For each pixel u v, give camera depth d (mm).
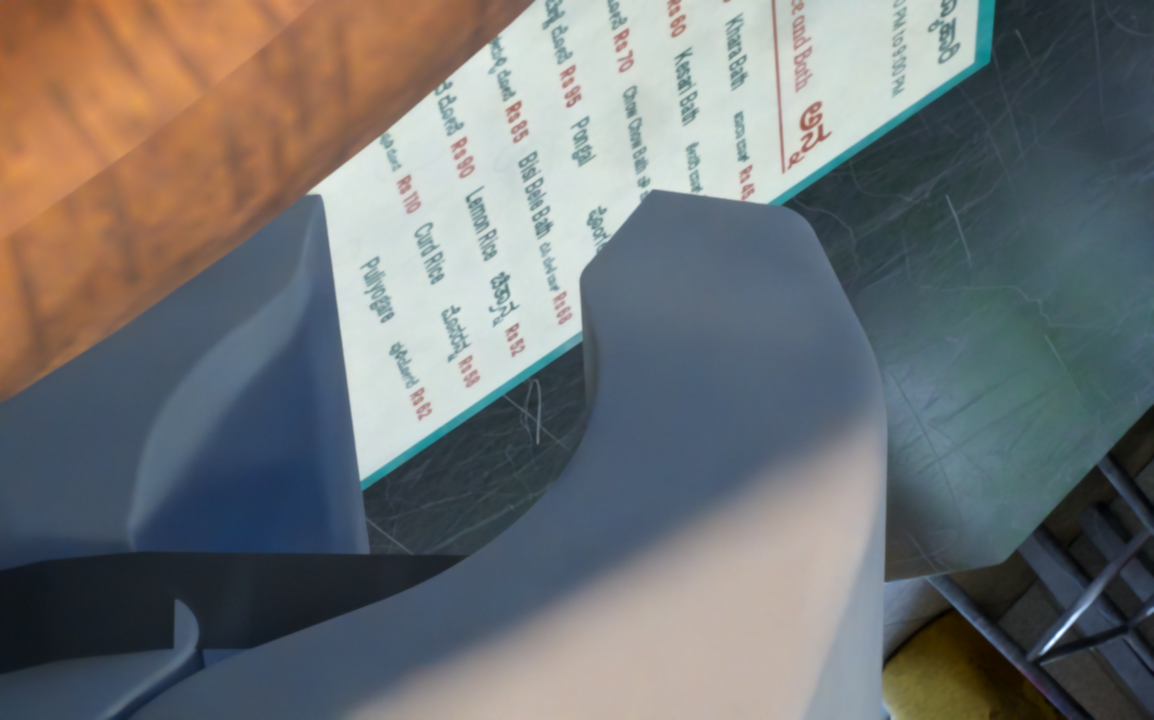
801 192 517
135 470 197
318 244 245
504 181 439
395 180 417
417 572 194
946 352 639
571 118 437
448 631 180
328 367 248
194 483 213
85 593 183
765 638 177
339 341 260
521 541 187
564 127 438
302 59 68
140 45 68
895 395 641
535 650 177
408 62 70
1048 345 683
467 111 415
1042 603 3827
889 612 3506
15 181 68
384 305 446
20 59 69
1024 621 3847
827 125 499
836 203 531
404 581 193
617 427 199
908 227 564
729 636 177
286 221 242
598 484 192
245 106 69
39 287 70
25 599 182
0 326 70
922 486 709
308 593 189
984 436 708
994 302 633
